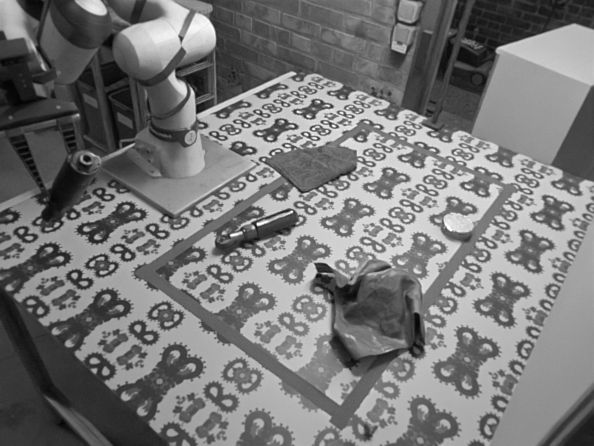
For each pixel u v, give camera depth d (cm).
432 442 80.4
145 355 88.4
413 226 123.0
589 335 50.8
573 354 53.5
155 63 104.9
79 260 104.8
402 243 117.7
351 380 88.0
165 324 93.9
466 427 82.9
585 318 58.5
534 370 77.1
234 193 127.3
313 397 84.7
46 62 78.7
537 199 136.7
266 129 154.0
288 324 96.4
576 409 26.1
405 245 117.2
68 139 76.0
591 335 49.8
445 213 128.2
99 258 105.7
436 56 184.6
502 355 94.9
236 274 105.4
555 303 102.9
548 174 147.3
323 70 215.5
